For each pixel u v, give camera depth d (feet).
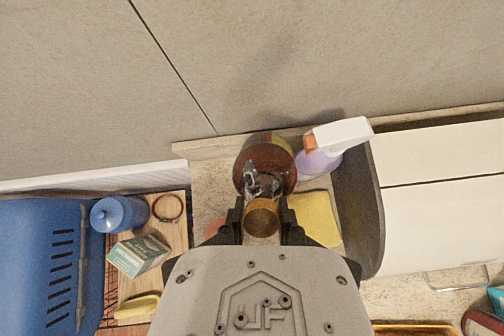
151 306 2.338
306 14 0.571
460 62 0.885
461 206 0.994
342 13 0.581
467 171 0.998
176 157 1.763
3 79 0.671
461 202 0.992
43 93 0.761
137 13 0.517
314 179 1.619
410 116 1.350
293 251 0.388
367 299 1.444
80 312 2.123
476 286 1.270
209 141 1.364
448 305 1.419
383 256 1.040
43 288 1.846
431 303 1.425
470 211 0.996
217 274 0.345
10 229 1.784
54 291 1.934
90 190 2.697
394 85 1.010
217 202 1.611
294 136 1.358
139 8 0.501
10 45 0.556
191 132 1.277
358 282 0.408
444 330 1.374
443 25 0.669
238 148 1.471
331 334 0.268
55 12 0.487
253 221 0.561
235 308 0.298
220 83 0.829
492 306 1.409
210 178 1.649
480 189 0.995
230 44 0.642
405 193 1.002
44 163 1.513
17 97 0.765
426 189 1.001
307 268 0.355
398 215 0.998
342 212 1.456
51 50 0.586
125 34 0.565
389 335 1.342
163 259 2.563
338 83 0.932
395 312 1.422
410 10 0.598
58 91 0.760
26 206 1.876
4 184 1.837
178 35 0.588
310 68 0.804
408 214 0.997
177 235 2.680
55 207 2.058
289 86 0.909
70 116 0.935
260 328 0.274
